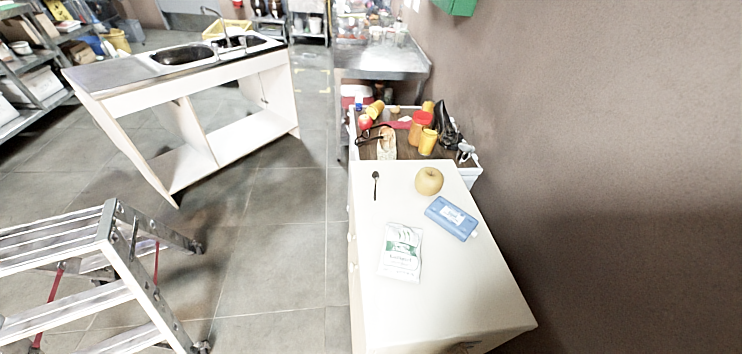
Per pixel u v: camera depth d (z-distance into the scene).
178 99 1.630
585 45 0.727
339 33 2.151
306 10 4.031
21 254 0.796
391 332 0.572
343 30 2.194
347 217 1.927
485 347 0.756
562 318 0.823
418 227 0.782
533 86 0.919
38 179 1.915
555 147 0.834
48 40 2.252
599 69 0.690
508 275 0.696
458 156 1.124
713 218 0.488
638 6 0.599
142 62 1.536
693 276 0.518
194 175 1.873
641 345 0.610
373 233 0.752
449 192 0.901
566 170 0.796
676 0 0.533
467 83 1.370
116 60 1.524
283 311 1.432
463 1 1.254
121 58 1.548
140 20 4.240
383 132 1.236
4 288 1.385
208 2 4.183
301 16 4.471
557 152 0.827
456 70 1.489
